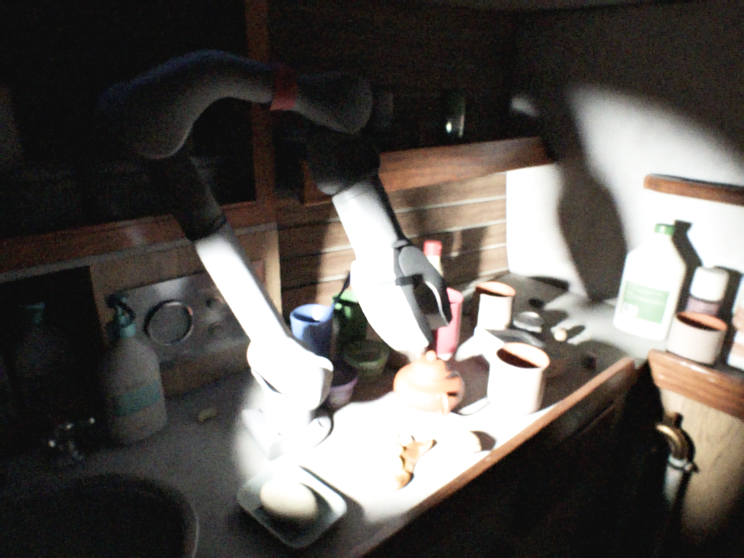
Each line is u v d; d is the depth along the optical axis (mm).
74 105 784
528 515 750
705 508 893
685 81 937
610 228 1106
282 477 629
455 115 976
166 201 515
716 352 864
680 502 925
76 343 845
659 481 946
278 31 908
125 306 616
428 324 632
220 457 669
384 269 619
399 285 606
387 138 951
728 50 877
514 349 802
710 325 905
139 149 452
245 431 719
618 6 997
